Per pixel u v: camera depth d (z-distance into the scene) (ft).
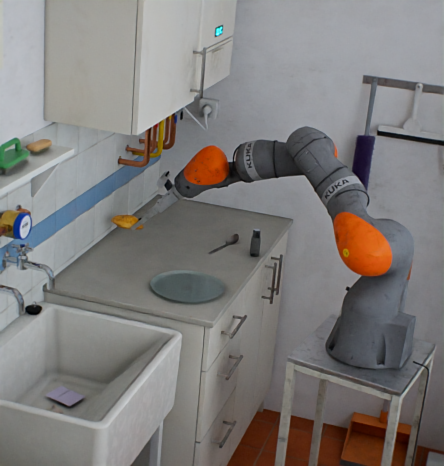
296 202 12.696
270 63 12.164
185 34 10.120
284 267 13.067
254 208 12.904
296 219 12.778
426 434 13.284
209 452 10.880
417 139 11.806
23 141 9.247
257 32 12.079
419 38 11.521
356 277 12.804
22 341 9.640
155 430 9.609
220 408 10.988
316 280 12.991
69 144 10.235
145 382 8.919
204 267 11.053
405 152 12.038
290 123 12.353
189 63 10.419
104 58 9.172
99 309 10.202
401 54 11.646
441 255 12.353
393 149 12.070
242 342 11.430
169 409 9.940
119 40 9.064
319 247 12.816
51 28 9.229
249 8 12.006
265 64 12.188
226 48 11.662
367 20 11.629
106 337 10.052
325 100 12.116
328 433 13.465
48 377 10.314
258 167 10.514
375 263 9.401
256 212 12.878
